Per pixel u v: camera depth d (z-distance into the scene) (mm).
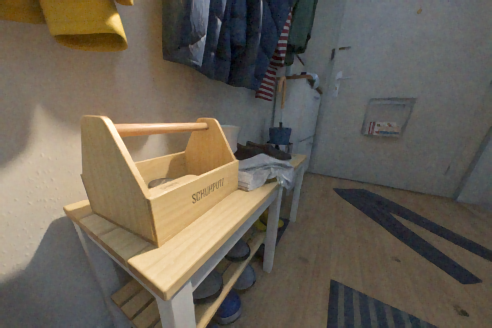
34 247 337
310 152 1942
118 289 454
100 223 299
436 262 799
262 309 578
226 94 763
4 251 305
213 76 511
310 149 1889
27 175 310
